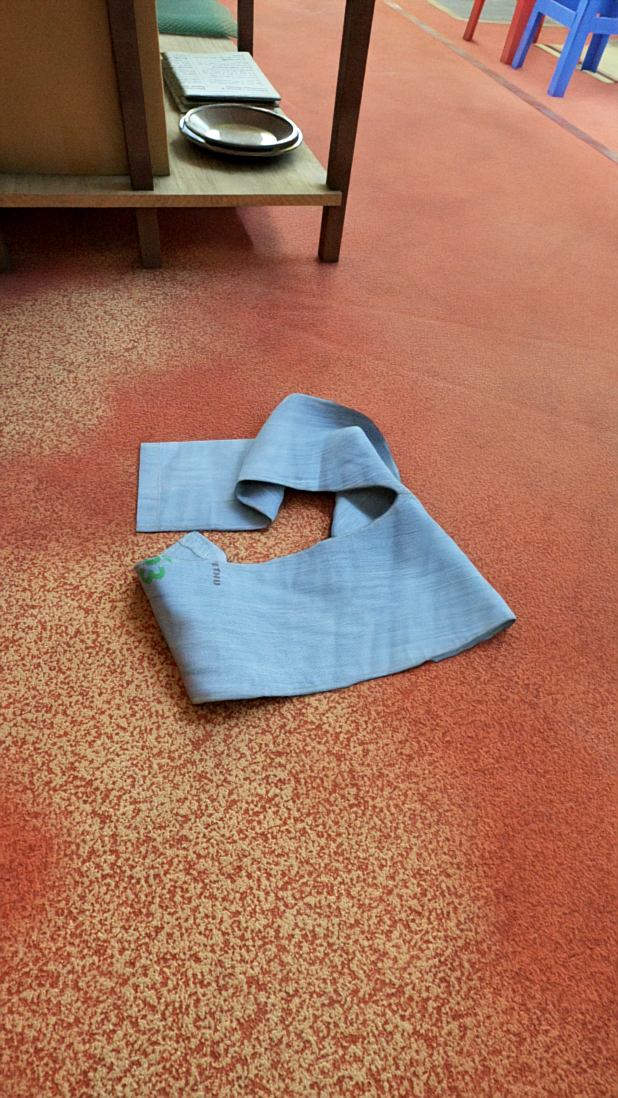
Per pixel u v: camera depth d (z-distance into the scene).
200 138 1.002
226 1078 0.365
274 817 0.462
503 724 0.531
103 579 0.582
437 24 2.385
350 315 0.943
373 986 0.401
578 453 0.786
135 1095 0.356
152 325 0.866
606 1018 0.405
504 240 1.185
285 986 0.396
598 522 0.708
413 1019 0.392
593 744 0.529
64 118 0.826
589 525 0.703
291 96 1.620
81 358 0.799
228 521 0.642
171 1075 0.363
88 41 0.772
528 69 2.081
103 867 0.428
